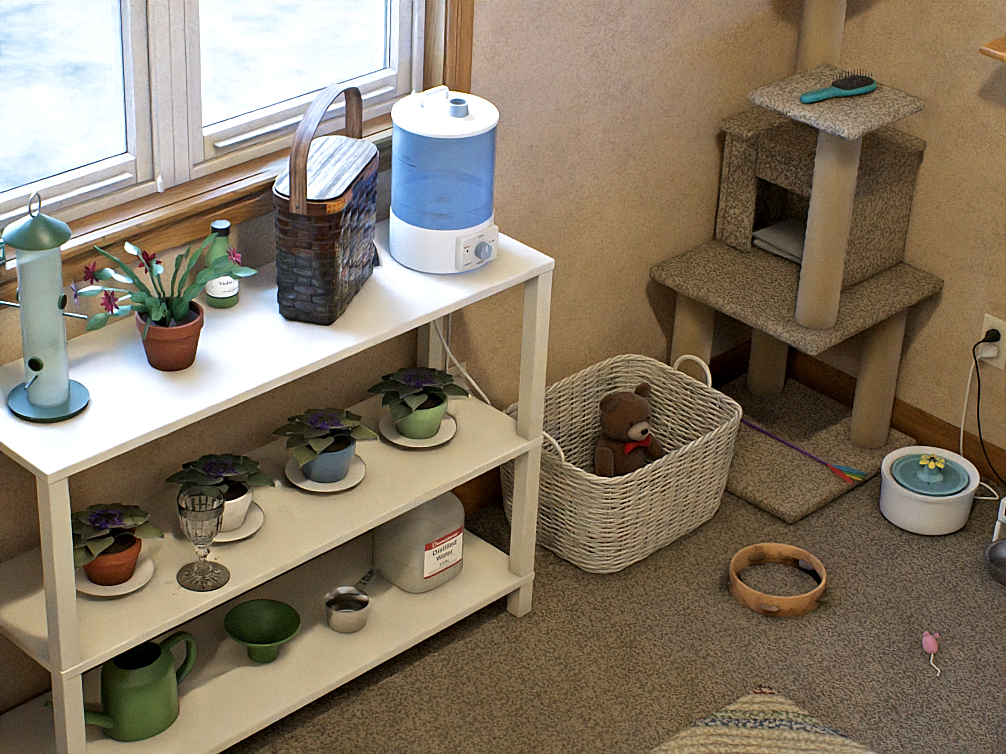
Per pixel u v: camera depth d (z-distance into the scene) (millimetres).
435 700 4144
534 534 4301
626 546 4490
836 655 4321
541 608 4411
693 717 4135
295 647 4104
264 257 3956
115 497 3925
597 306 4746
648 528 4521
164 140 3746
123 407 3486
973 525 4742
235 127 3866
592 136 4500
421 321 3795
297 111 3959
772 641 4351
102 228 3655
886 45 4720
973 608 4477
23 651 3912
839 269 4479
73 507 3861
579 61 4375
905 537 4690
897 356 4821
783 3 4797
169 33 3663
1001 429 4847
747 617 4416
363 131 4036
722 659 4293
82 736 3597
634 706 4155
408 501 3972
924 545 4667
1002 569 4599
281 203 3621
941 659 4325
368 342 3717
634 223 4723
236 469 3821
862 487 4853
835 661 4304
